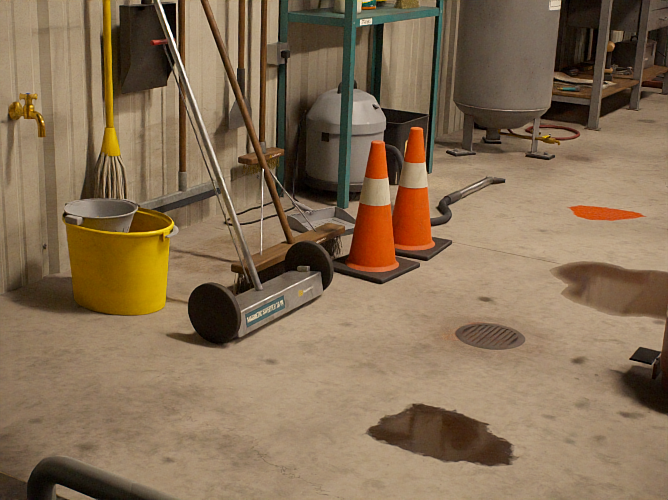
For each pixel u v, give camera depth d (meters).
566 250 3.994
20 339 2.989
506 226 4.274
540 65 5.316
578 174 5.200
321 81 4.745
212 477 2.306
